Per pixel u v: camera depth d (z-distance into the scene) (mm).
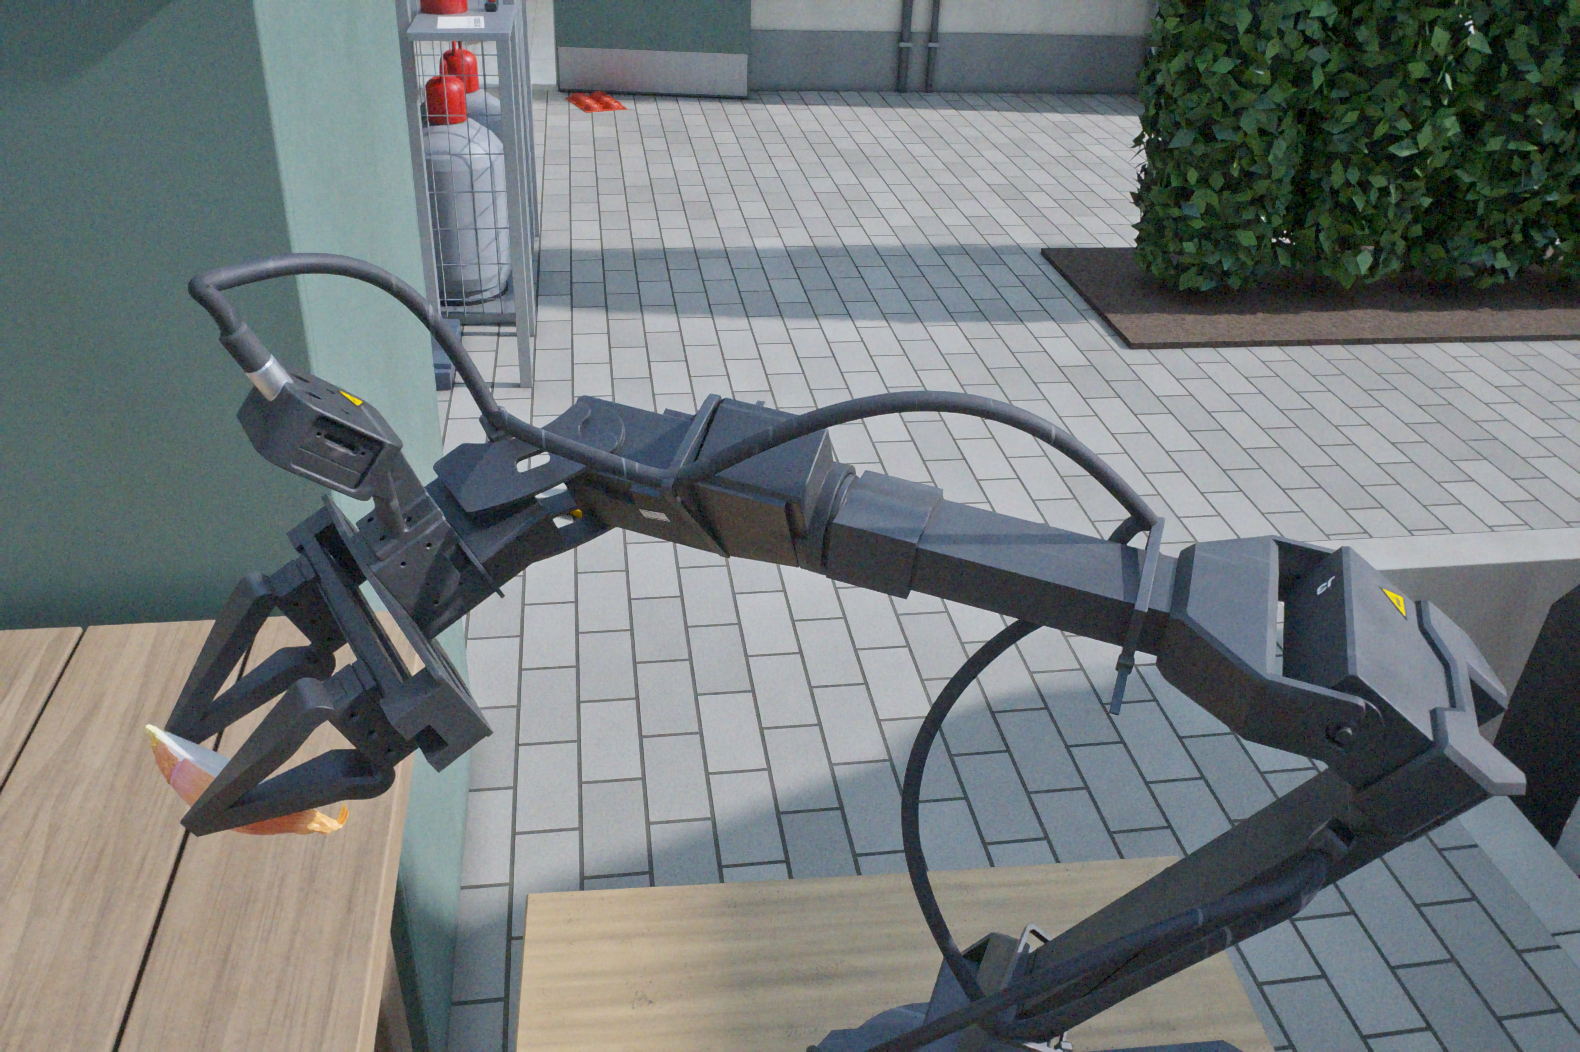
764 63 6114
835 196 4719
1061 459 2993
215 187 920
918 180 4945
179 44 867
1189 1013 818
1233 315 3786
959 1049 603
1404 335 3709
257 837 849
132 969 753
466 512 508
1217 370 3479
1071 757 2093
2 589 1059
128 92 877
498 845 1876
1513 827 1983
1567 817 2301
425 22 2843
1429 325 3788
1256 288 3997
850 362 3425
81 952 761
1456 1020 1664
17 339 954
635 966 835
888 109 5942
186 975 751
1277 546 507
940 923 561
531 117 4003
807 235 4321
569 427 517
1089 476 2927
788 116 5749
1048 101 6229
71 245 925
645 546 2597
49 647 1015
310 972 757
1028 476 2915
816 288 3892
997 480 2893
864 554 492
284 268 442
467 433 2991
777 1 5990
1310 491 2907
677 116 5673
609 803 1961
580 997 812
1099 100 6299
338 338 1103
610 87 5980
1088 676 2282
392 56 1489
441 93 3354
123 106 882
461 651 1961
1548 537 2769
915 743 538
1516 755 2430
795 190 4765
